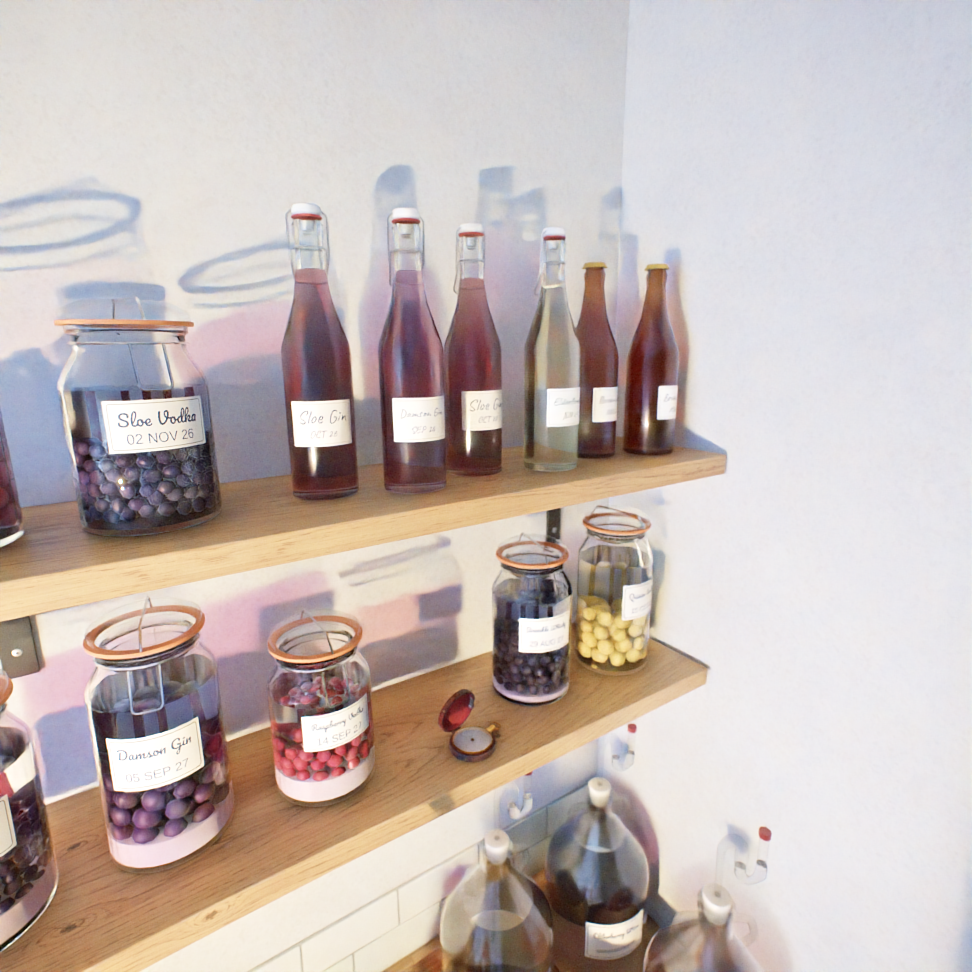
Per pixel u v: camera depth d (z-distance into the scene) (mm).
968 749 625
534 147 817
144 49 566
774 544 777
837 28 641
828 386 693
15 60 521
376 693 830
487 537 899
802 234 696
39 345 563
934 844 666
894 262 622
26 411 567
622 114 890
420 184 737
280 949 835
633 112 877
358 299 722
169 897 528
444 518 575
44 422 576
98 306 582
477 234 646
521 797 1051
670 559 931
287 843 581
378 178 708
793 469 742
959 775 635
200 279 625
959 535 605
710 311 812
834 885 772
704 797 935
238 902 532
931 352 604
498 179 796
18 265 545
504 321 843
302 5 631
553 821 1102
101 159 563
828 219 670
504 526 913
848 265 659
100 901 527
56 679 622
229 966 796
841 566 708
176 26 576
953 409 595
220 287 637
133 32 560
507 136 791
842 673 724
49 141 541
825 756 757
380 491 625
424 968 967
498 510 609
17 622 589
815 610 742
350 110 676
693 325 839
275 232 656
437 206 755
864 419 665
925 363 610
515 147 801
